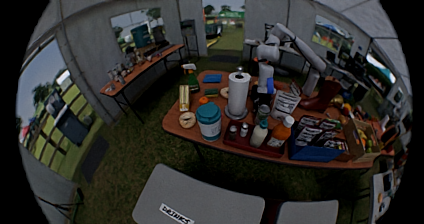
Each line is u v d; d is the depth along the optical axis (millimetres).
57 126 661
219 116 441
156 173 473
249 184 972
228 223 311
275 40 413
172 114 690
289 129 365
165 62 2422
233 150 507
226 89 781
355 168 262
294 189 834
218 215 339
